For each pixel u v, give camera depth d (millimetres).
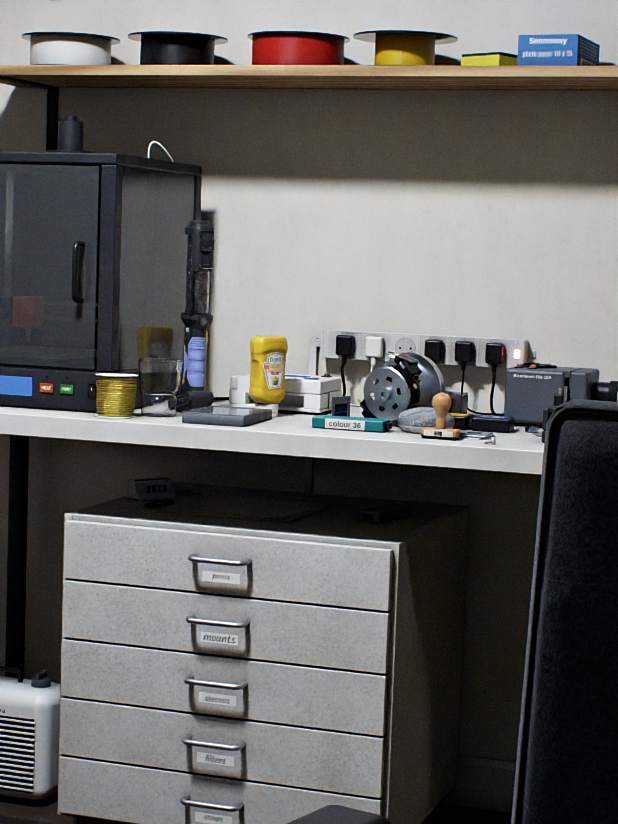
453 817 3428
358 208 3489
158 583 3088
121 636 3119
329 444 2912
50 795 3473
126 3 3614
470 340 3400
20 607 3717
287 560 3008
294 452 2933
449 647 3350
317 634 3000
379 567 2956
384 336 3454
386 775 2998
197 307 3185
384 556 2952
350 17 3465
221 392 3612
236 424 3010
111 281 3125
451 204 3429
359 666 2981
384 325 3490
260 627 3033
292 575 3007
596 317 3356
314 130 3506
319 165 3508
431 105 3427
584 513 1353
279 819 3048
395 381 3081
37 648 3792
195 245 3171
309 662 3009
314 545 2990
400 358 3108
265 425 3049
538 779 1365
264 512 3217
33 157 3155
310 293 3534
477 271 3422
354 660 2983
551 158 3360
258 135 3544
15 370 3198
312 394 3270
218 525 3085
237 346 3593
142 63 3423
